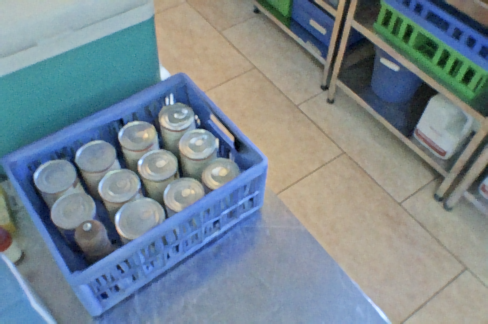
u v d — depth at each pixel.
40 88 0.928
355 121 2.366
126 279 0.845
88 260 0.821
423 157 2.044
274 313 0.879
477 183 1.943
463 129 1.903
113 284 0.817
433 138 1.985
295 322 0.870
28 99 0.929
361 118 2.379
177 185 0.901
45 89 0.937
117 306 0.878
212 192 0.833
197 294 0.896
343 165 2.201
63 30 0.868
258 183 0.917
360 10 2.050
